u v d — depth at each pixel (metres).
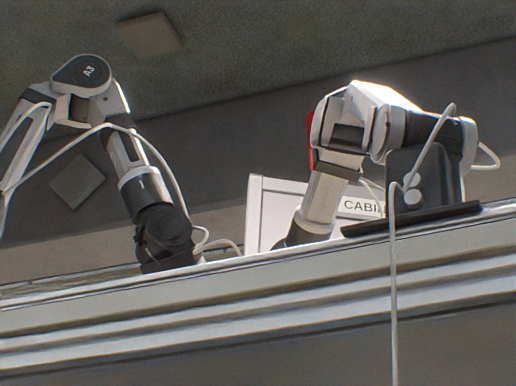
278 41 5.677
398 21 5.488
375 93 1.144
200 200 5.792
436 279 0.852
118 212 5.998
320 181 1.334
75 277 8.046
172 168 6.016
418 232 0.891
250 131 5.928
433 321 0.866
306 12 5.468
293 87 5.983
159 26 5.519
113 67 5.936
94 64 1.356
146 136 6.252
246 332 0.906
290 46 5.707
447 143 0.975
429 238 0.864
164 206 1.291
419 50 5.678
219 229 5.923
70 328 0.999
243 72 5.919
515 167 5.242
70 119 1.394
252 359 1.045
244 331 0.908
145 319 0.964
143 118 6.341
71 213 6.151
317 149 1.327
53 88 1.338
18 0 5.487
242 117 6.015
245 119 5.996
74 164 6.267
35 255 6.301
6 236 6.271
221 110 6.116
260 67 5.874
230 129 6.001
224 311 0.929
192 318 0.941
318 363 1.046
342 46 5.685
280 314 0.911
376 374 1.064
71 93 1.355
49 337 1.005
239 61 5.838
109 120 1.330
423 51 5.683
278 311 0.914
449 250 0.849
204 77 5.975
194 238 6.026
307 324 0.884
